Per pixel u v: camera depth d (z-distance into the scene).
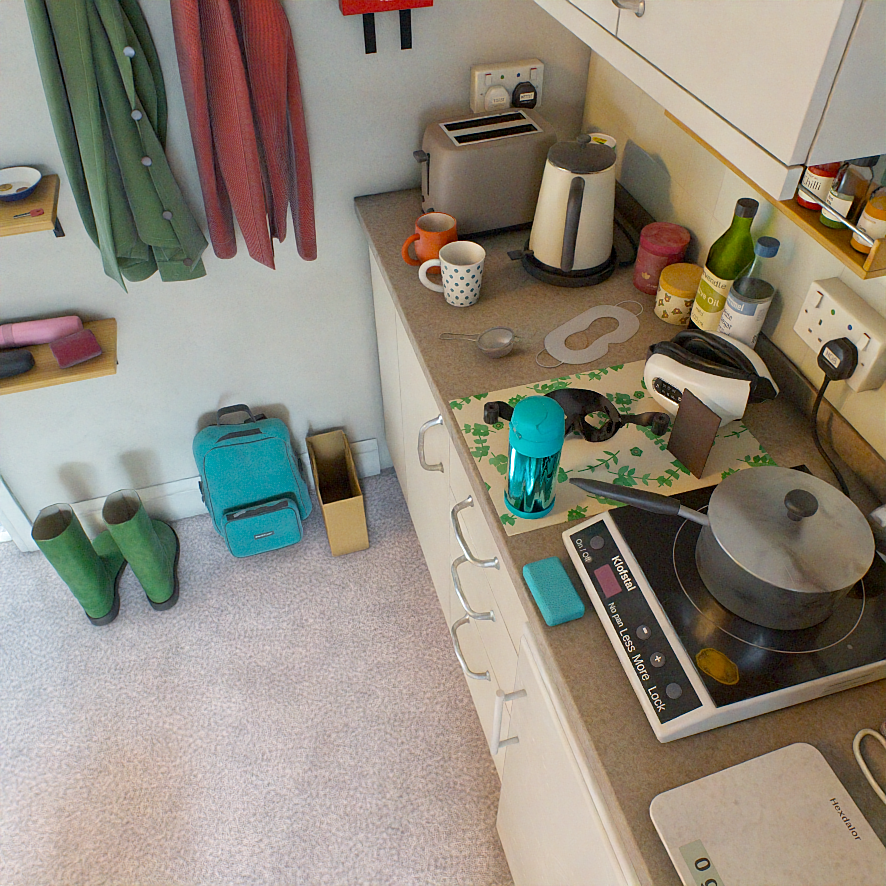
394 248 1.504
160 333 1.753
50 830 1.599
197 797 1.642
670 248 1.308
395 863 1.548
